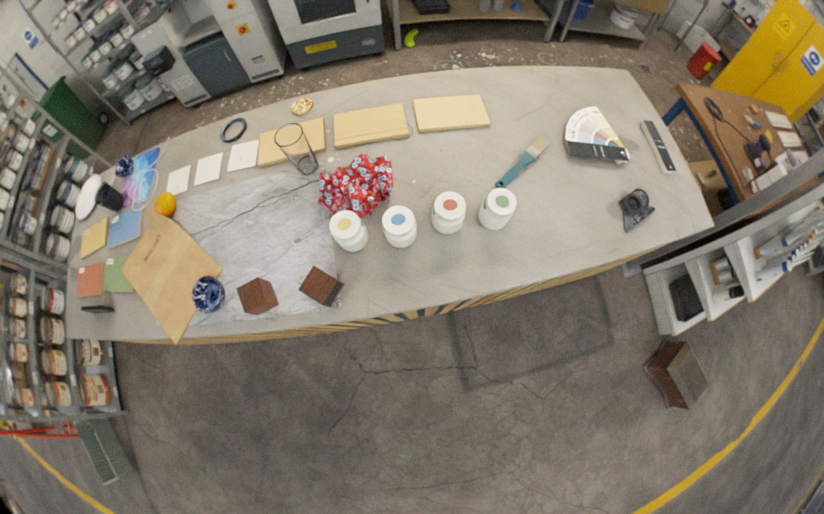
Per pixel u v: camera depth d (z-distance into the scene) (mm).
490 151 780
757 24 1861
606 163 773
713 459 1056
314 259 679
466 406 1379
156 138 2029
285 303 643
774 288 1494
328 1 1925
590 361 1438
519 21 2474
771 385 1176
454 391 1409
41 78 1121
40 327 762
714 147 924
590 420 1314
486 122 797
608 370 1412
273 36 1860
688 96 989
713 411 1217
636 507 1030
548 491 1167
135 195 751
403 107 833
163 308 622
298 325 627
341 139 779
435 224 673
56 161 981
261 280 611
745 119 984
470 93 854
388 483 1219
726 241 937
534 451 1271
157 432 1206
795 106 1085
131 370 1346
